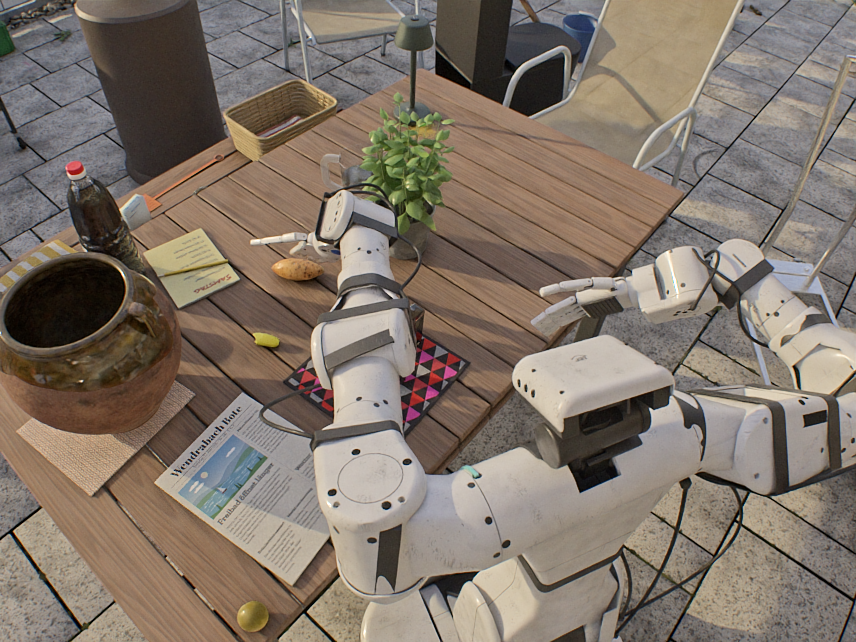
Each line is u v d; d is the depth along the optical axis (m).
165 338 1.017
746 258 0.951
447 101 1.913
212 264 1.409
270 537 1.018
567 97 2.626
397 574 0.617
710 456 0.673
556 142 1.792
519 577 0.791
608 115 2.494
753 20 4.200
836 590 1.714
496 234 1.530
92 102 3.199
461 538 0.590
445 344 1.301
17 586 1.630
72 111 3.140
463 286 1.409
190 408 1.181
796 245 2.658
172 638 0.914
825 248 2.655
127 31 2.201
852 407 0.775
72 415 0.943
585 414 0.582
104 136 3.000
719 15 2.089
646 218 1.588
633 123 2.441
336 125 1.807
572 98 2.565
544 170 1.703
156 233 1.488
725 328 2.331
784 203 2.846
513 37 2.871
